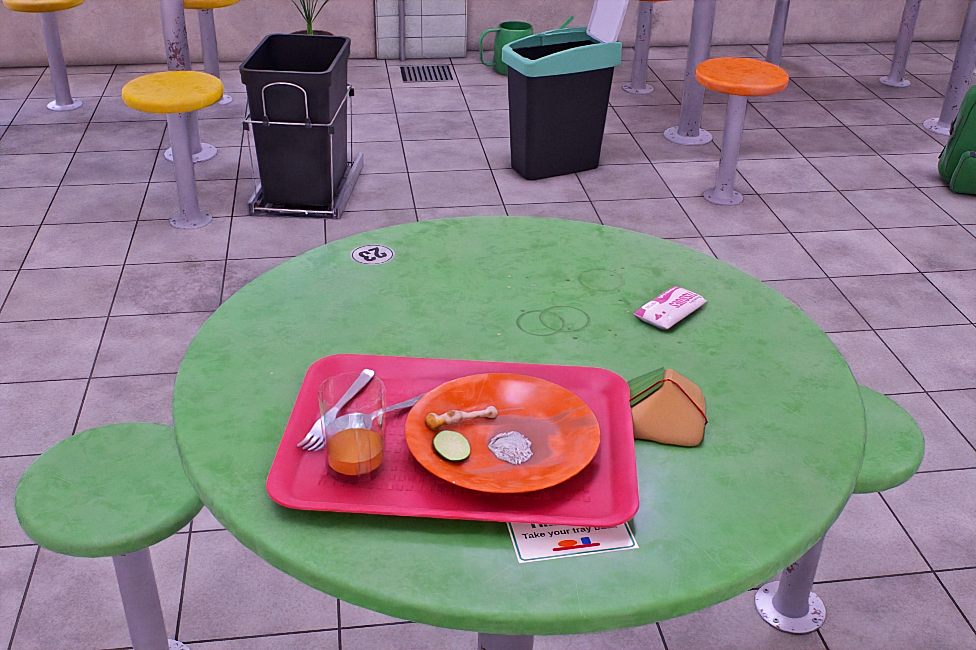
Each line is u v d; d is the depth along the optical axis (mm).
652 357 1430
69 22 4592
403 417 1293
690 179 3787
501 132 4130
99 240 3289
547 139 3673
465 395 1310
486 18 4930
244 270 3146
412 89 4529
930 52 5160
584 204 3589
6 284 3045
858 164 3941
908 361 2807
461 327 1484
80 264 3156
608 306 1542
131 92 3132
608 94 3690
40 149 3889
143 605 1770
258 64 3395
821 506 1180
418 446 1212
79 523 1565
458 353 1428
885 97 4584
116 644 1939
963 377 2748
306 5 4702
